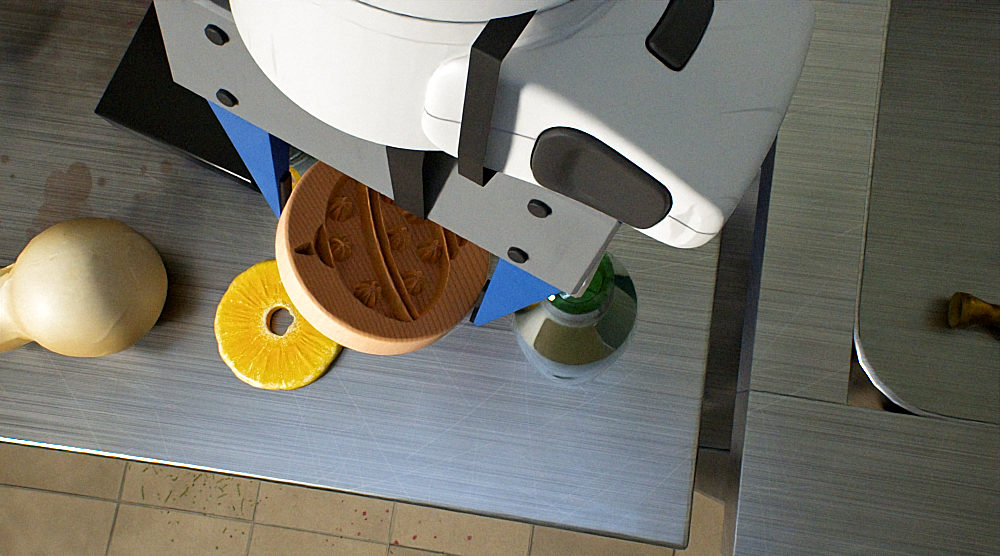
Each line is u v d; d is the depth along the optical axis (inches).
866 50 22.09
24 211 23.72
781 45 8.37
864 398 22.41
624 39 7.67
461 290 14.39
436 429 22.18
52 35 24.41
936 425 20.68
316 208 13.95
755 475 20.77
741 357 22.50
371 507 55.34
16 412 22.93
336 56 7.42
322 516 55.46
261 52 8.20
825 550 20.43
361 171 11.26
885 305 33.76
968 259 33.82
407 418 22.26
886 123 34.78
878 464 20.64
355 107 7.95
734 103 7.98
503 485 21.87
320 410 22.44
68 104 24.09
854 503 20.54
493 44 6.75
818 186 21.67
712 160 7.77
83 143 23.90
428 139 8.25
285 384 22.19
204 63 10.90
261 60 8.32
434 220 11.41
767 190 22.13
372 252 14.24
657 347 22.12
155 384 22.81
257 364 22.30
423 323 13.96
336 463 22.21
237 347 22.40
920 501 20.46
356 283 14.07
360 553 54.98
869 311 33.77
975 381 33.16
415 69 7.32
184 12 10.19
